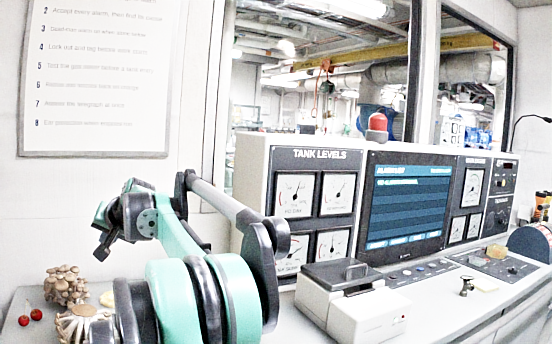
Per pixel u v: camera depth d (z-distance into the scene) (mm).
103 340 112
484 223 1378
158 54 835
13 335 558
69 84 746
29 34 675
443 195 1163
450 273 1078
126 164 859
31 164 743
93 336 112
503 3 1574
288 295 900
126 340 118
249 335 163
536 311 1174
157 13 812
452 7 1345
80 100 766
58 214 793
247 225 216
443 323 765
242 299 165
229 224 1027
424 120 1357
